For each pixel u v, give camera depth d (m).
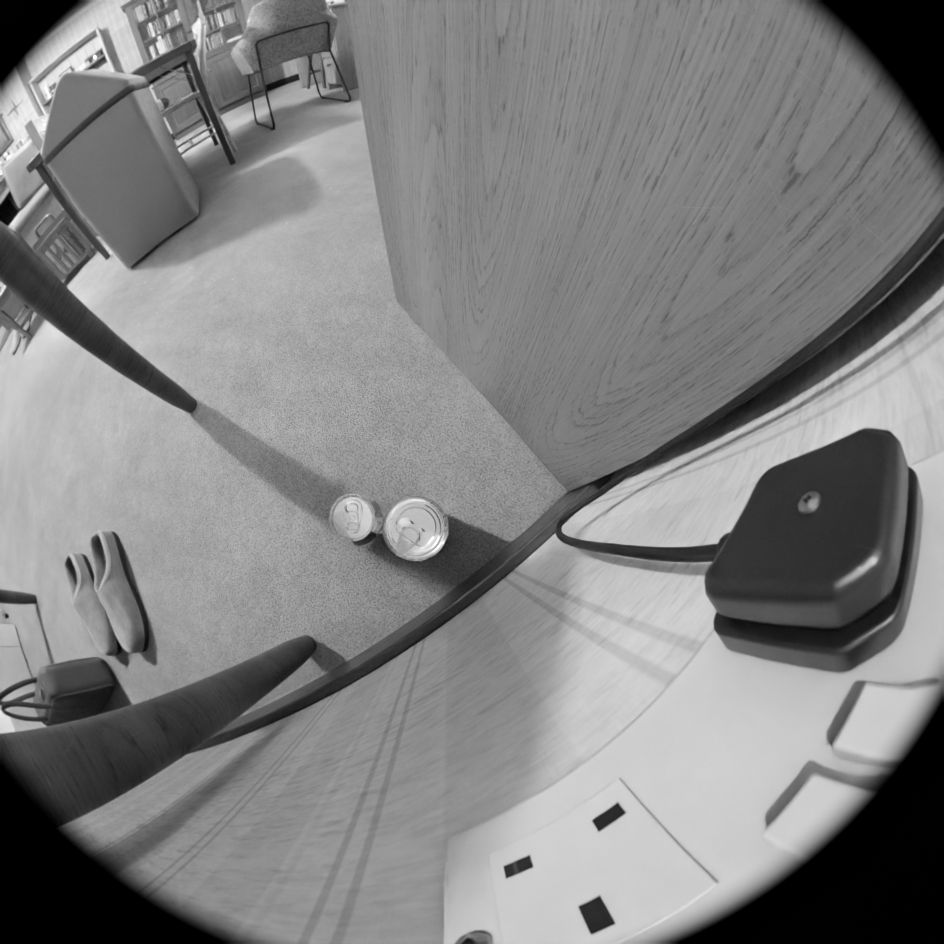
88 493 0.443
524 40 0.085
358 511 0.345
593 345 0.231
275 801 0.077
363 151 0.880
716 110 0.055
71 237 0.647
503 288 0.282
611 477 0.384
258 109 1.471
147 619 0.366
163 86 0.930
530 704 0.096
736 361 0.130
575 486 0.412
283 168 0.871
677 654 0.067
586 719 0.068
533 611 0.194
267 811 0.066
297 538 0.445
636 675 0.072
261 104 1.560
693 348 0.153
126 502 0.446
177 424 0.508
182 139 1.533
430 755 0.093
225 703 0.161
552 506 0.457
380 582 0.426
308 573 0.427
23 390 0.562
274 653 0.287
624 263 0.160
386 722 0.150
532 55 0.092
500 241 0.240
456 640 0.244
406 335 0.570
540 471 0.485
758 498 0.054
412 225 0.333
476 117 0.157
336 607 0.411
